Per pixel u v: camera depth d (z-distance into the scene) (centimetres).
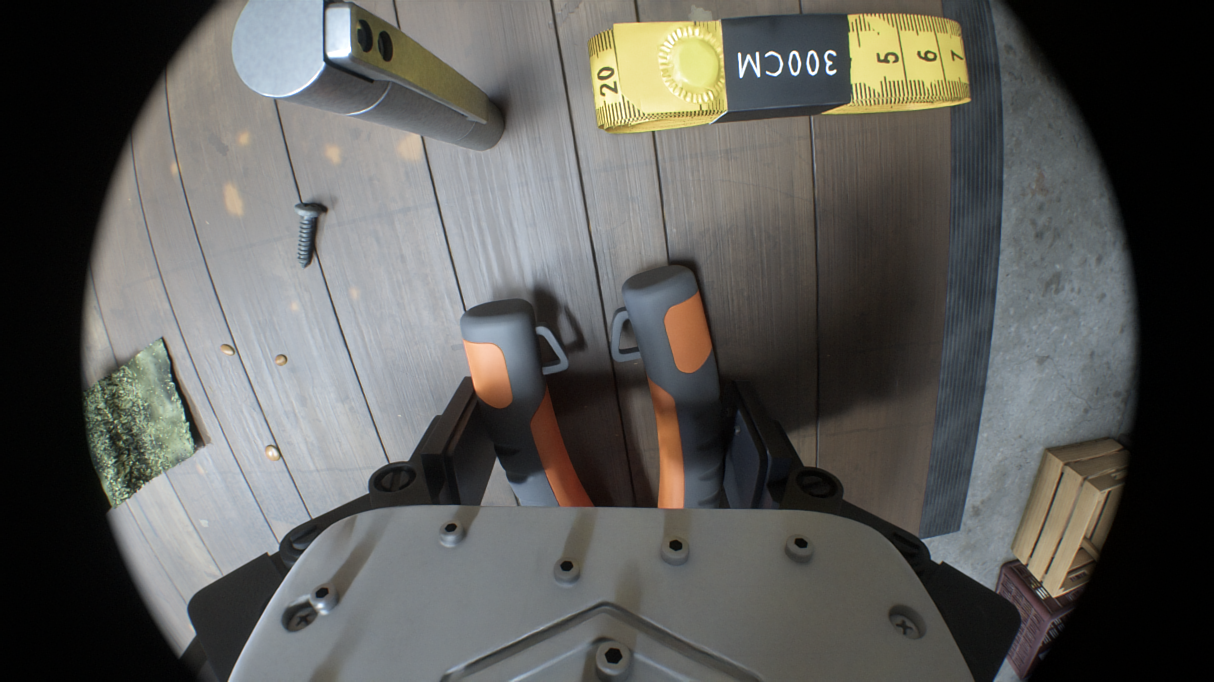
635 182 12.9
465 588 6.0
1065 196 94.0
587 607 5.8
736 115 11.0
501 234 13.4
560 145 12.6
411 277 13.8
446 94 7.2
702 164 12.7
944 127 12.2
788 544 6.6
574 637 5.4
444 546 6.7
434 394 15.2
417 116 7.4
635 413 15.4
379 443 15.8
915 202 13.0
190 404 15.4
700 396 12.2
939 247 13.4
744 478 12.0
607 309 14.2
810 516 7.3
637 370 14.8
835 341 14.5
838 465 16.0
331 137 12.4
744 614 5.8
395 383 15.0
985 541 128.7
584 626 5.6
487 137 11.4
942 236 13.3
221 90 11.8
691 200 13.1
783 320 14.3
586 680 5.0
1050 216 95.8
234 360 14.8
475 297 14.0
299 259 13.2
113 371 15.0
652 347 11.6
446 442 10.9
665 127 12.3
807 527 7.1
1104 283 100.9
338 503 16.7
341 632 5.4
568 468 13.9
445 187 13.0
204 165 12.6
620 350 12.5
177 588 18.9
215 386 15.1
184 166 12.6
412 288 13.9
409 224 13.3
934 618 5.7
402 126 7.5
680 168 12.8
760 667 5.1
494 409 12.2
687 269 11.5
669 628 5.6
